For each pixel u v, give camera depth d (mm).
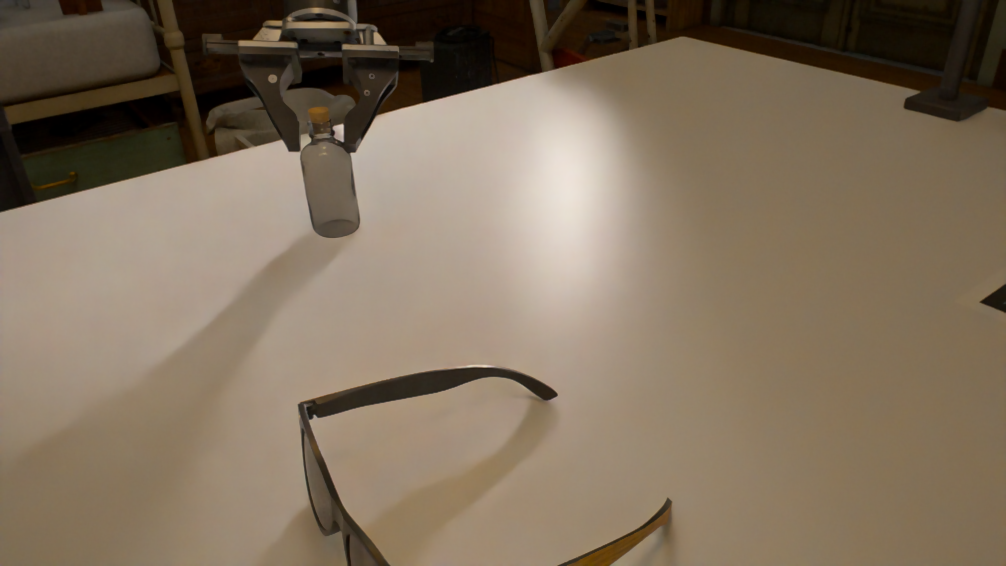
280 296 561
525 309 534
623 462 407
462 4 3684
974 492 381
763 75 967
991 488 383
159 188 735
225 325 531
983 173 697
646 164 742
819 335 496
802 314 517
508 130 834
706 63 1021
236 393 467
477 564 355
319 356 497
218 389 471
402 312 537
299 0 599
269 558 362
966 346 481
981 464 396
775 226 625
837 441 414
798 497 382
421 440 427
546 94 934
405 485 398
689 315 521
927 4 3414
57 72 2092
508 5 3683
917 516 369
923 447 408
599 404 447
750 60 1025
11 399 470
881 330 499
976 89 3255
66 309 556
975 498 378
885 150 750
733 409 439
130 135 2230
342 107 2495
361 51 600
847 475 393
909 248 587
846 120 823
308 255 612
